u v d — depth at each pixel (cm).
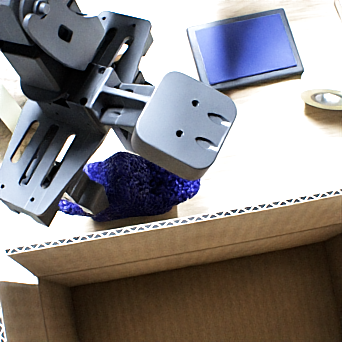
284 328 56.1
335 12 62.8
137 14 62.4
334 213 39.1
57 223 58.1
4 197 39.5
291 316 56.3
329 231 47.1
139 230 34.3
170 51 61.6
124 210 51.6
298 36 62.2
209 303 56.5
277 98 60.8
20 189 39.5
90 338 55.7
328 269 57.2
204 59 60.3
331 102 59.2
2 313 33.7
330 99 59.3
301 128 60.3
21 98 60.5
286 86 61.1
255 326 56.1
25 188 39.4
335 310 56.5
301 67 60.6
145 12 62.4
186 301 56.5
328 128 60.3
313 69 56.7
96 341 55.6
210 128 35.5
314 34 62.3
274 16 61.3
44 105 39.7
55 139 40.5
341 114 60.6
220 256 50.7
